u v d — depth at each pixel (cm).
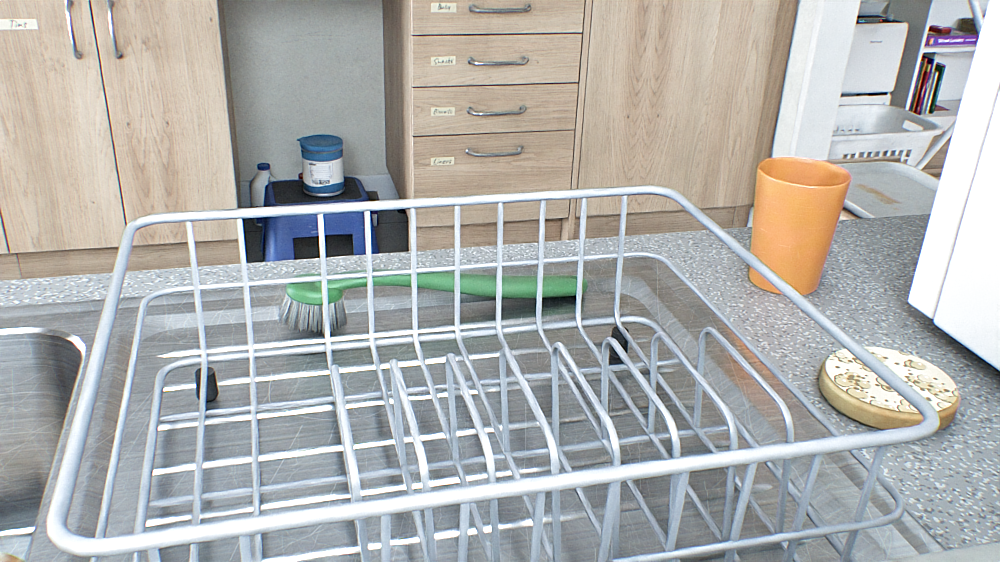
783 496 46.6
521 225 295.7
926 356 69.2
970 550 25.7
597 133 281.1
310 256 293.7
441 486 54.0
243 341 68.1
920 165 332.1
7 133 239.0
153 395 57.0
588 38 267.2
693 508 53.2
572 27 264.5
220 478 54.0
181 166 253.6
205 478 54.0
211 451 56.2
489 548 46.0
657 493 54.2
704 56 279.0
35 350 67.9
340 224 279.6
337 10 301.8
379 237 309.2
